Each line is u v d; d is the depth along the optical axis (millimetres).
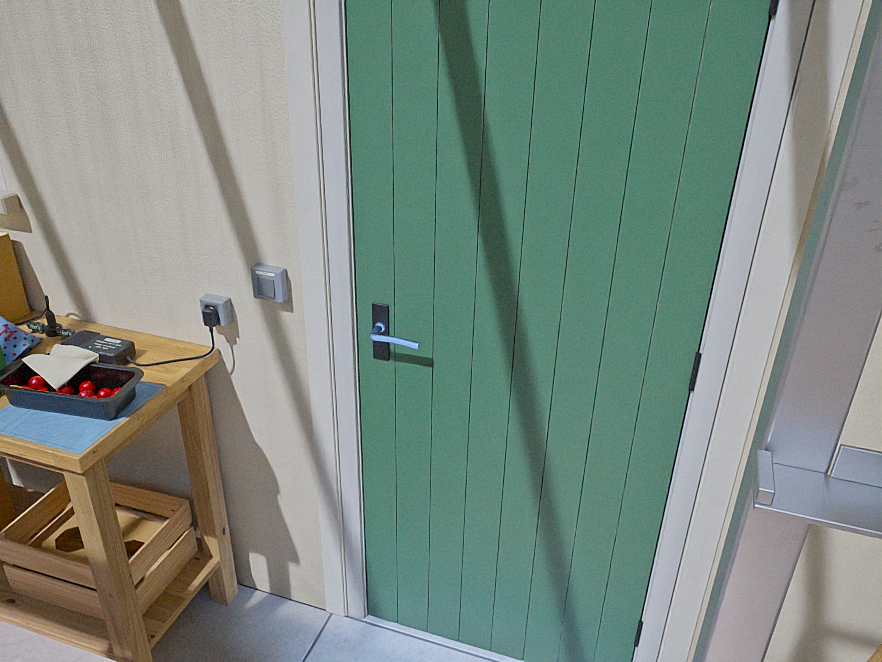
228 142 1648
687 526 1713
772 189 1326
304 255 1710
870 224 324
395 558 2104
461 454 1856
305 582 2254
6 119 1824
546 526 1871
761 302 1417
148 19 1577
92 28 1630
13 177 1902
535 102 1411
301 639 2182
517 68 1394
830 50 1198
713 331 1485
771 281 1393
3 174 1908
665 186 1403
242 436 2056
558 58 1362
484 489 1882
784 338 380
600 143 1406
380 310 1734
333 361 1836
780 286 1392
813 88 1230
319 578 2224
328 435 1939
